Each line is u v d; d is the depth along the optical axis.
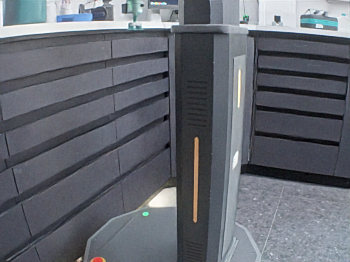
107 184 1.168
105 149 1.185
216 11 0.548
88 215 1.073
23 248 0.819
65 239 0.962
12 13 0.725
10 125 0.758
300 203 1.562
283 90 1.672
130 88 1.292
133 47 1.212
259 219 1.449
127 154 1.276
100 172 1.119
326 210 1.466
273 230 1.350
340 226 1.311
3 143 0.708
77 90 0.954
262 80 1.680
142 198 1.438
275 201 1.604
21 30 0.688
